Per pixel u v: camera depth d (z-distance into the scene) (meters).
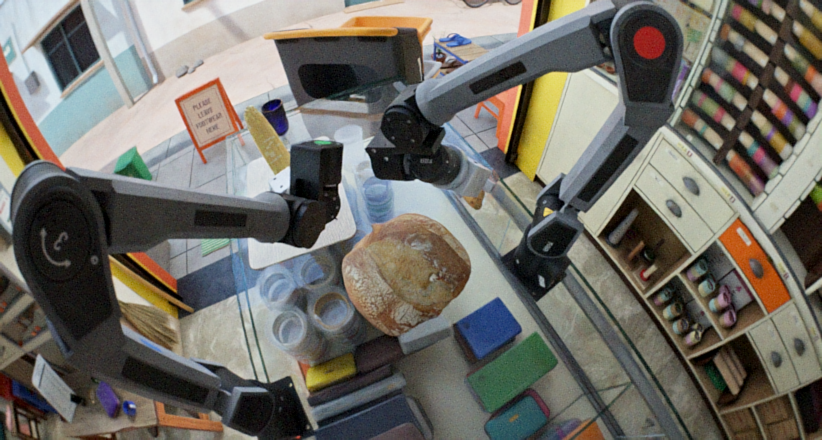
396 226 0.446
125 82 3.030
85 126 2.861
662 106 0.189
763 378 0.646
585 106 1.277
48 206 0.057
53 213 0.060
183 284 1.456
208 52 3.710
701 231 0.890
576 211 0.346
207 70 3.409
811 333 0.343
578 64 0.216
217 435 0.964
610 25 0.176
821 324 0.306
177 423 0.714
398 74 0.971
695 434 0.842
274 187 0.446
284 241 0.316
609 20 0.174
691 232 0.941
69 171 0.088
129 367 0.115
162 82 3.485
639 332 1.271
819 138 0.290
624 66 0.183
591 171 0.293
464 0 4.188
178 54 3.397
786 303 0.494
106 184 0.101
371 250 0.438
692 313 1.176
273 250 0.521
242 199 0.236
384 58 0.919
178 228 0.163
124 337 0.113
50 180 0.057
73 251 0.073
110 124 2.920
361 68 1.303
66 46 1.786
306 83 1.250
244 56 3.521
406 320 0.399
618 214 1.456
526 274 0.478
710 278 0.945
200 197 0.184
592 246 1.612
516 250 0.488
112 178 0.109
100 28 1.992
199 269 1.525
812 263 0.421
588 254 1.581
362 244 0.460
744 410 0.652
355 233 0.549
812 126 0.309
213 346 1.250
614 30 0.168
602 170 0.283
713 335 0.958
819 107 0.269
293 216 0.311
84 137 2.875
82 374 0.593
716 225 0.811
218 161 2.118
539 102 1.562
